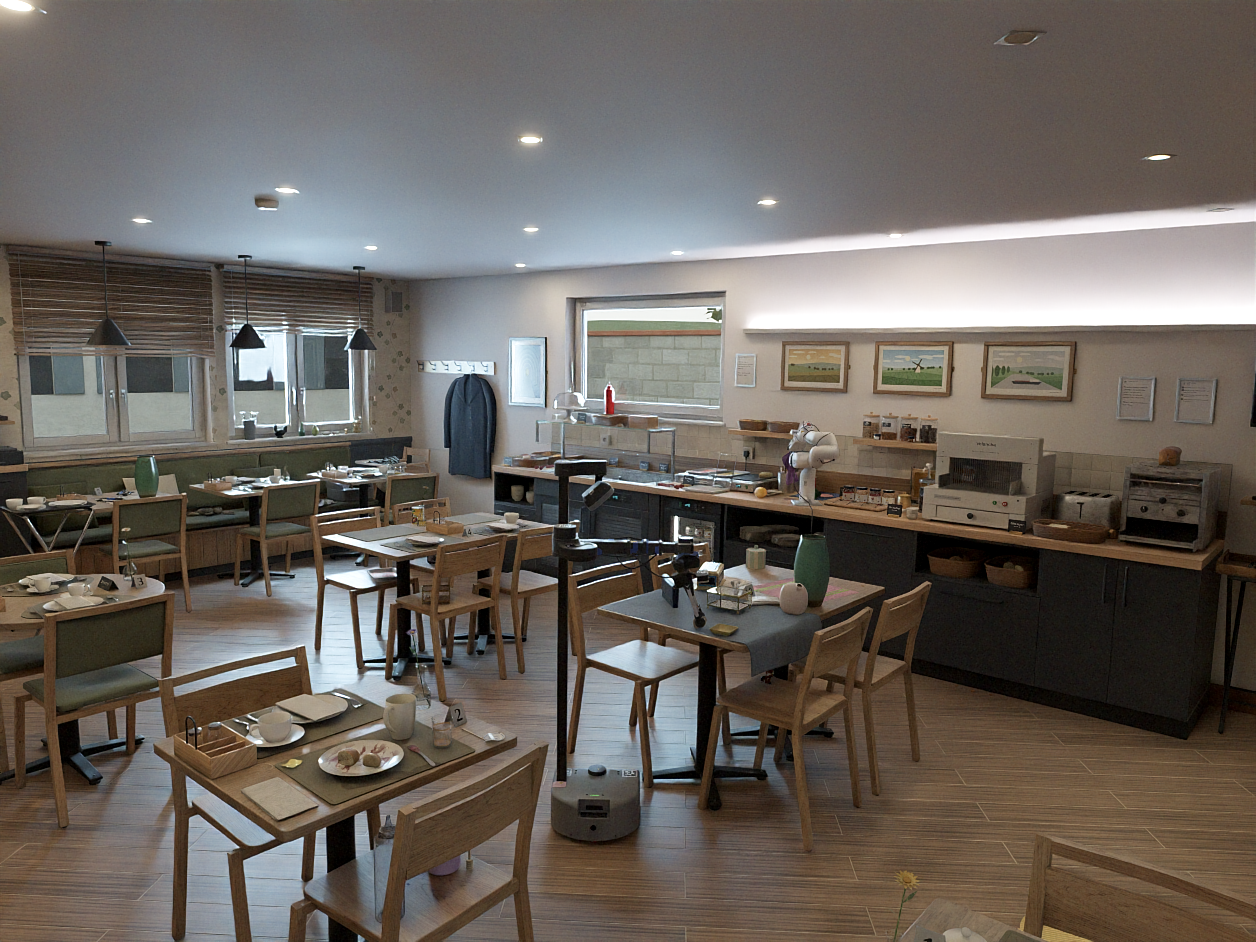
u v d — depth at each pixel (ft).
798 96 8.267
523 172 11.889
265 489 21.636
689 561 11.097
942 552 17.605
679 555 11.182
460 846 6.849
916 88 7.970
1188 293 15.604
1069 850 6.027
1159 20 6.312
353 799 7.034
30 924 9.334
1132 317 16.190
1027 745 14.092
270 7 6.329
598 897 9.954
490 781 6.913
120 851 10.718
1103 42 6.760
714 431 22.313
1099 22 6.366
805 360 20.487
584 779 11.594
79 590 12.446
